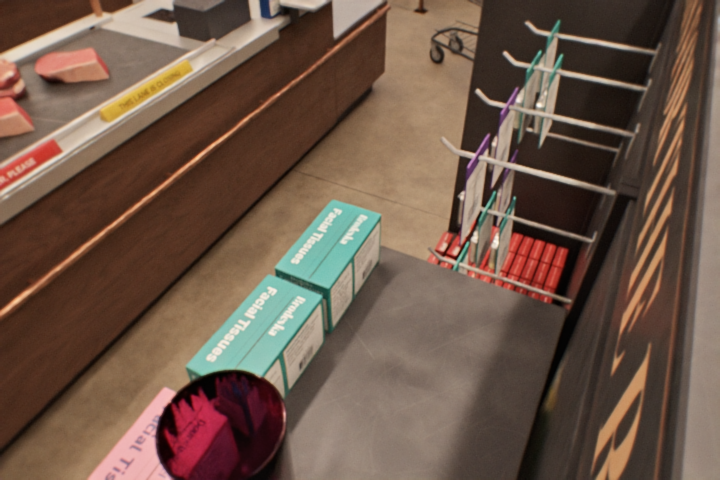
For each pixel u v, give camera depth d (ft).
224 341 1.675
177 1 6.934
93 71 6.272
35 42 6.879
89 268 6.030
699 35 1.492
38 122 5.661
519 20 3.513
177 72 6.318
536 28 3.496
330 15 8.988
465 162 4.366
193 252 7.655
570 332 2.108
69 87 6.207
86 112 5.811
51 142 5.179
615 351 1.061
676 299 0.722
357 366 1.904
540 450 1.715
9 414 5.675
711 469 0.507
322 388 1.840
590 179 3.967
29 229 5.204
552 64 3.377
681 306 0.688
